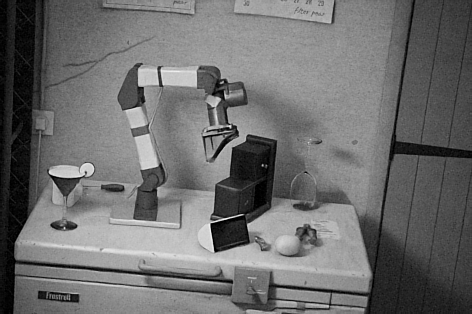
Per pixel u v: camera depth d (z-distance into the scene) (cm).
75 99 383.0
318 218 365.8
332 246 343.8
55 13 374.1
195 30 375.2
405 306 404.4
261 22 374.0
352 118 383.6
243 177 359.0
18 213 390.4
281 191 392.1
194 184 391.5
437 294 402.8
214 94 337.9
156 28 375.2
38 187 392.8
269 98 381.8
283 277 327.1
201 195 375.9
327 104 382.2
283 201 378.1
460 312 404.7
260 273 325.4
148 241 333.5
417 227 395.2
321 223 361.6
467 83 379.3
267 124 384.6
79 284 329.8
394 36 373.2
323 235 351.7
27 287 330.3
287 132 385.4
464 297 402.9
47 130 385.2
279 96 381.5
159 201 361.5
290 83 380.1
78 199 359.5
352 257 337.0
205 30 375.2
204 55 377.7
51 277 329.2
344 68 378.3
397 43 373.9
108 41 376.8
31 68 374.7
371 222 393.2
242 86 336.6
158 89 381.5
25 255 326.1
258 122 384.4
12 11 342.6
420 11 372.2
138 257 325.9
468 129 384.1
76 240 329.1
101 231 337.4
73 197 353.2
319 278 327.0
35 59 378.9
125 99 339.5
